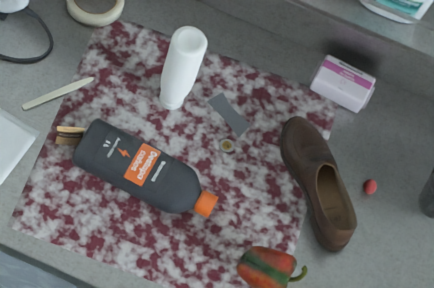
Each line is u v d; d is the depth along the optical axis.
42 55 1.744
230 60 1.784
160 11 1.813
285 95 1.765
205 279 1.611
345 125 1.753
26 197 1.639
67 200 1.644
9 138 1.672
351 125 1.754
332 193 1.675
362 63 1.782
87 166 1.629
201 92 1.752
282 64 1.792
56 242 1.612
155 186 1.609
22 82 1.726
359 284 1.634
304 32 1.777
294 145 1.690
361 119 1.761
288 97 1.764
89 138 1.629
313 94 1.772
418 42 1.546
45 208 1.634
